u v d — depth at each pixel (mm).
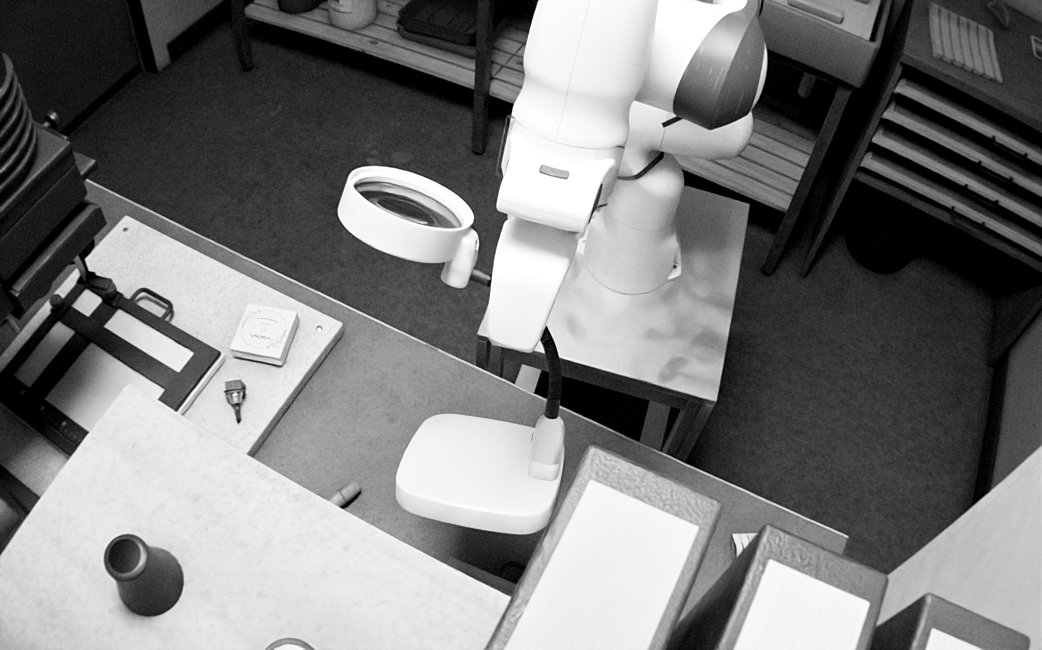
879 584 278
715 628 282
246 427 1068
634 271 1352
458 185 2622
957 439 2234
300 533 549
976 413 2292
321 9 2755
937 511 2097
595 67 537
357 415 1122
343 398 1135
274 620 512
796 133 2550
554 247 604
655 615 267
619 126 582
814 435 2208
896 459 2183
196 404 1080
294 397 1121
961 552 723
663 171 1215
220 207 2502
